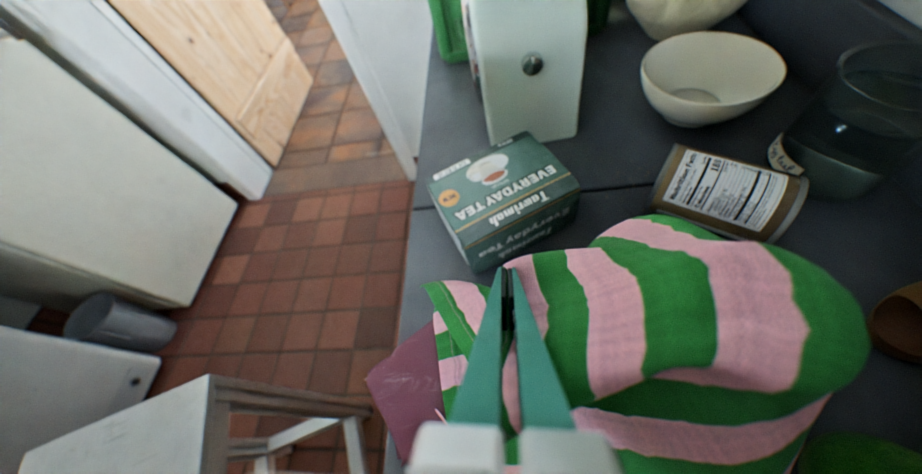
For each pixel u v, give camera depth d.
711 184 0.309
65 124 1.052
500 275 0.149
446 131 0.523
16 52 0.961
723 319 0.088
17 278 1.128
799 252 0.327
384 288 1.313
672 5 0.465
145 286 1.230
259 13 1.832
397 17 0.984
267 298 1.390
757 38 0.508
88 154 1.102
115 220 1.159
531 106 0.428
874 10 0.352
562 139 0.468
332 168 1.766
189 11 1.412
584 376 0.101
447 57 0.607
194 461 0.474
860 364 0.079
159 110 1.274
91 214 1.095
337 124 1.976
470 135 0.507
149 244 1.258
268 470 0.920
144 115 1.290
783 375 0.080
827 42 0.404
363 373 1.147
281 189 1.749
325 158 1.823
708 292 0.093
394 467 0.291
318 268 1.426
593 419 0.142
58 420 0.979
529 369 0.084
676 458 0.117
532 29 0.356
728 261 0.096
